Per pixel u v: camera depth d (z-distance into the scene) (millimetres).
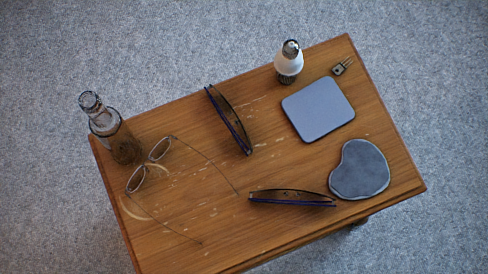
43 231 1299
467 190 1316
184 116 860
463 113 1365
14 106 1379
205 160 842
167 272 800
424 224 1296
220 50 1414
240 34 1425
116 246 1289
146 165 841
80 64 1407
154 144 849
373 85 877
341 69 873
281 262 1276
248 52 1412
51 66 1406
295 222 817
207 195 828
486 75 1390
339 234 1291
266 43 1418
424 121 1361
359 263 1274
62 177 1332
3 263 1281
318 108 854
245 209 822
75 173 1334
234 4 1447
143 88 1389
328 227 819
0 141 1356
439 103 1372
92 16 1441
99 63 1407
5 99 1384
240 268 806
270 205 823
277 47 1415
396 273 1268
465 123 1358
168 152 846
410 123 1360
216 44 1418
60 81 1396
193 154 845
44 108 1377
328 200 825
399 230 1293
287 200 802
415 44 1414
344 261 1276
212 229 815
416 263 1273
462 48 1410
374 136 850
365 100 865
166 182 834
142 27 1432
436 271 1268
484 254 1277
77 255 1284
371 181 823
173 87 1389
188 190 830
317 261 1276
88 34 1428
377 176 825
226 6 1446
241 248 808
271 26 1430
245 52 1412
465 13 1435
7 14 1445
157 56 1411
